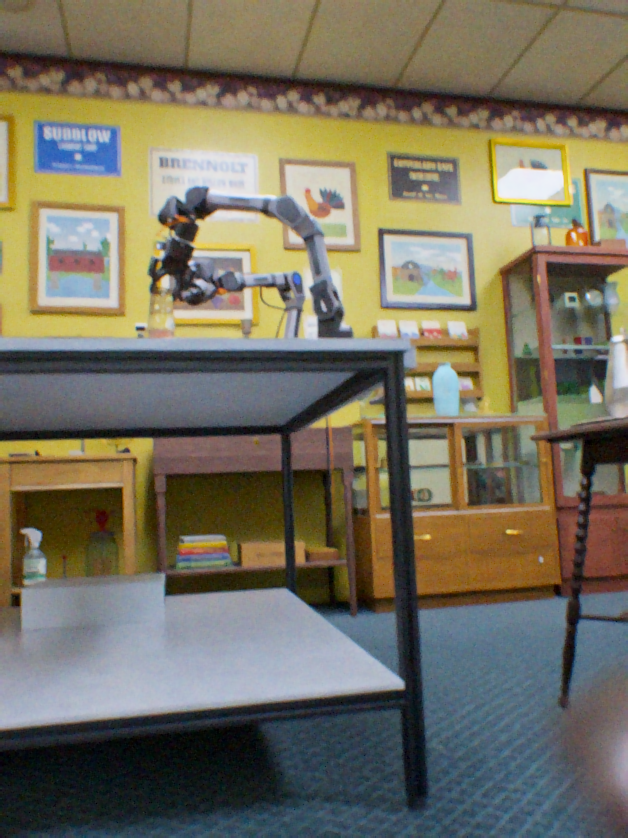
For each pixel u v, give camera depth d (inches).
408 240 159.93
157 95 150.85
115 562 138.18
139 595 81.02
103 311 142.34
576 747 4.70
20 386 62.18
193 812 51.18
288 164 155.39
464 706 73.36
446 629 113.97
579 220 171.05
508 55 153.20
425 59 153.33
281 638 67.92
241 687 50.99
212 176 151.49
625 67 159.42
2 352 47.81
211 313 147.80
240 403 79.52
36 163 143.43
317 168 156.93
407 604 51.69
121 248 144.58
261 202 70.65
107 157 146.84
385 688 50.36
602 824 3.75
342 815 49.70
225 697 48.61
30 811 52.50
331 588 144.34
